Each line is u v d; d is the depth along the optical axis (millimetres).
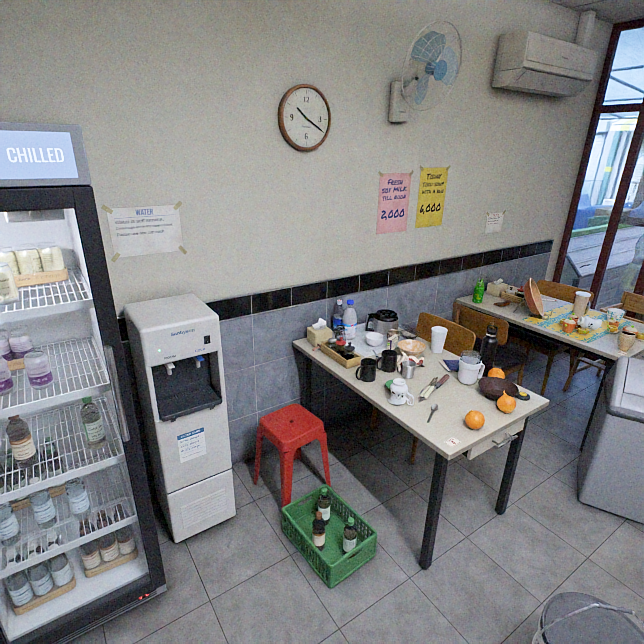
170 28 1664
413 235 2807
